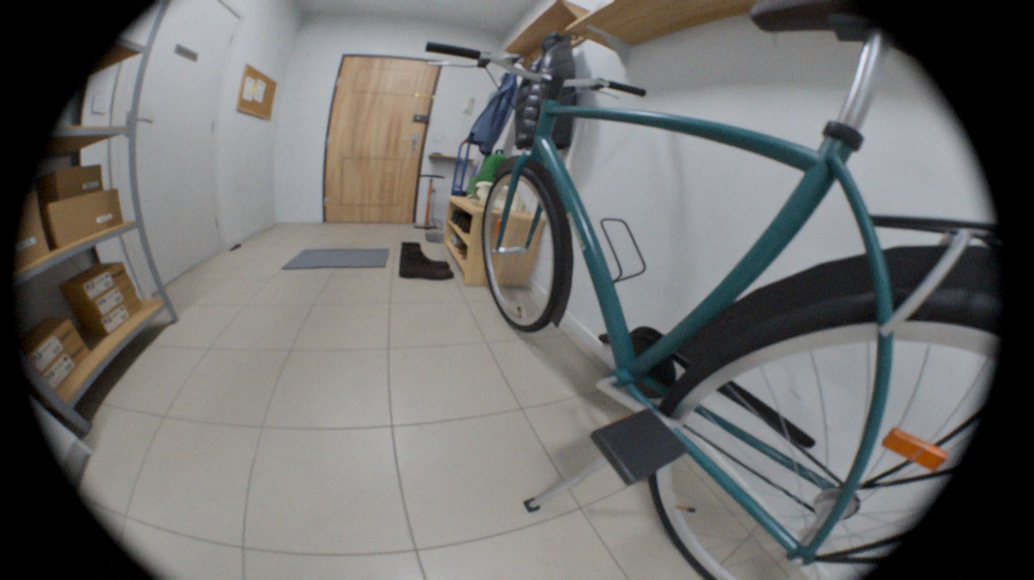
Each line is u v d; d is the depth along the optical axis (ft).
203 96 1.900
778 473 0.956
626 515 1.164
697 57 1.290
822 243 0.954
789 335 0.594
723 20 0.828
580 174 3.269
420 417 1.855
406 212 8.482
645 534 0.995
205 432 1.012
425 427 1.771
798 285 0.574
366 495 1.116
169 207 2.250
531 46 3.669
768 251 0.645
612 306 1.534
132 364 1.047
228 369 1.658
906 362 0.411
